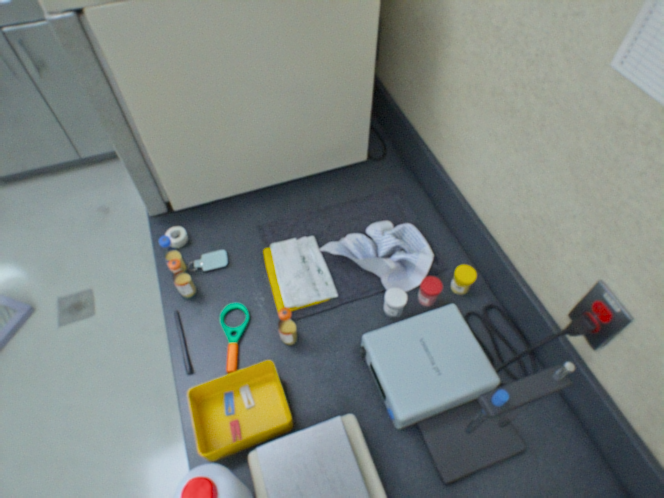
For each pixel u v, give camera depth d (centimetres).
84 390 176.4
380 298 97.0
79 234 221.3
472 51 83.4
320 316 94.6
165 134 90.6
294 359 89.1
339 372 87.5
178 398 84.9
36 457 162.6
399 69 113.5
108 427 168.3
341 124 104.8
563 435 80.6
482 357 81.8
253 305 96.3
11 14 180.4
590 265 70.7
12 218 227.6
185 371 87.9
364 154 115.4
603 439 77.1
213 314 95.1
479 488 75.8
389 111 122.2
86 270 209.0
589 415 78.8
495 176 87.7
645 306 63.1
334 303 95.8
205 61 81.8
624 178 60.4
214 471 59.1
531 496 75.1
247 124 95.6
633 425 72.0
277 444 69.7
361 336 91.9
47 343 188.1
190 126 91.2
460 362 81.3
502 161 84.2
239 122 94.5
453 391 78.2
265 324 93.6
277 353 89.9
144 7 71.6
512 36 72.6
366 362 88.7
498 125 82.3
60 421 169.8
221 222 109.7
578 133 65.5
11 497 155.4
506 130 80.6
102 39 73.1
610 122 60.0
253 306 96.1
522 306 88.5
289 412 77.4
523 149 77.7
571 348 79.5
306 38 85.2
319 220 109.2
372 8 85.1
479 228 95.4
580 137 65.4
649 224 58.8
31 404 173.6
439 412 81.0
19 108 207.2
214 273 101.1
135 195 236.1
